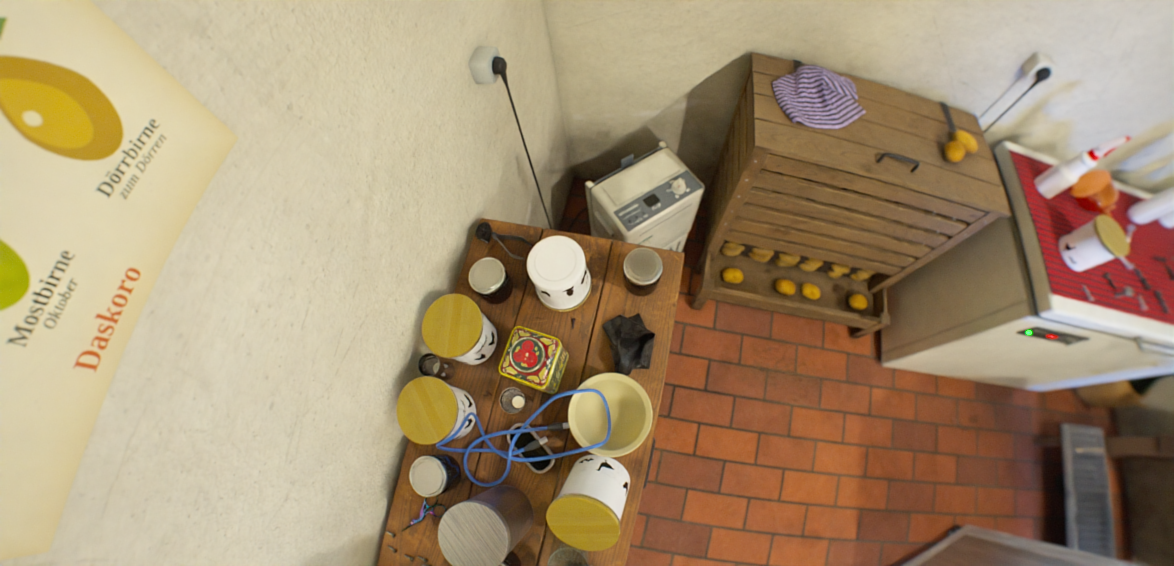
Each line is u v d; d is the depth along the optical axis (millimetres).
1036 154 815
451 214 809
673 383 1491
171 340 267
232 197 316
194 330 291
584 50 1177
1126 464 1047
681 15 975
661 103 1323
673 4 949
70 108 160
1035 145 883
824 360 1466
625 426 698
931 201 837
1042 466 1141
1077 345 754
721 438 1393
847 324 1368
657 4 961
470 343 663
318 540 486
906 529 1156
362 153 504
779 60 977
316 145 416
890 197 883
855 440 1326
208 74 257
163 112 227
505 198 1095
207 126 270
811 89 898
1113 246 559
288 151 376
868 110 891
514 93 991
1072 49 600
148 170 226
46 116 147
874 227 1021
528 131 1161
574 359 763
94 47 164
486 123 876
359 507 596
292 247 411
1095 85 637
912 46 808
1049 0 543
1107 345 698
